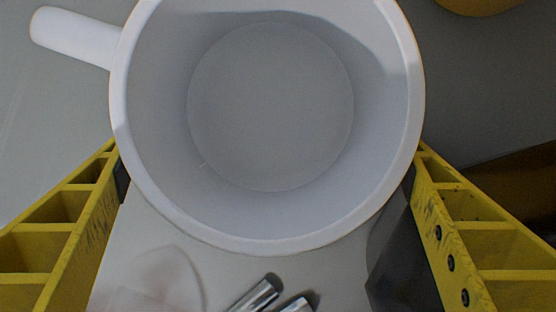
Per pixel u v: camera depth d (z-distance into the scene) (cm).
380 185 12.7
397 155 12.7
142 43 13.0
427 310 14.4
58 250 11.0
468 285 9.6
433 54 22.4
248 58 21.7
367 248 20.8
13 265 11.0
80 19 13.8
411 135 12.6
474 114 22.6
